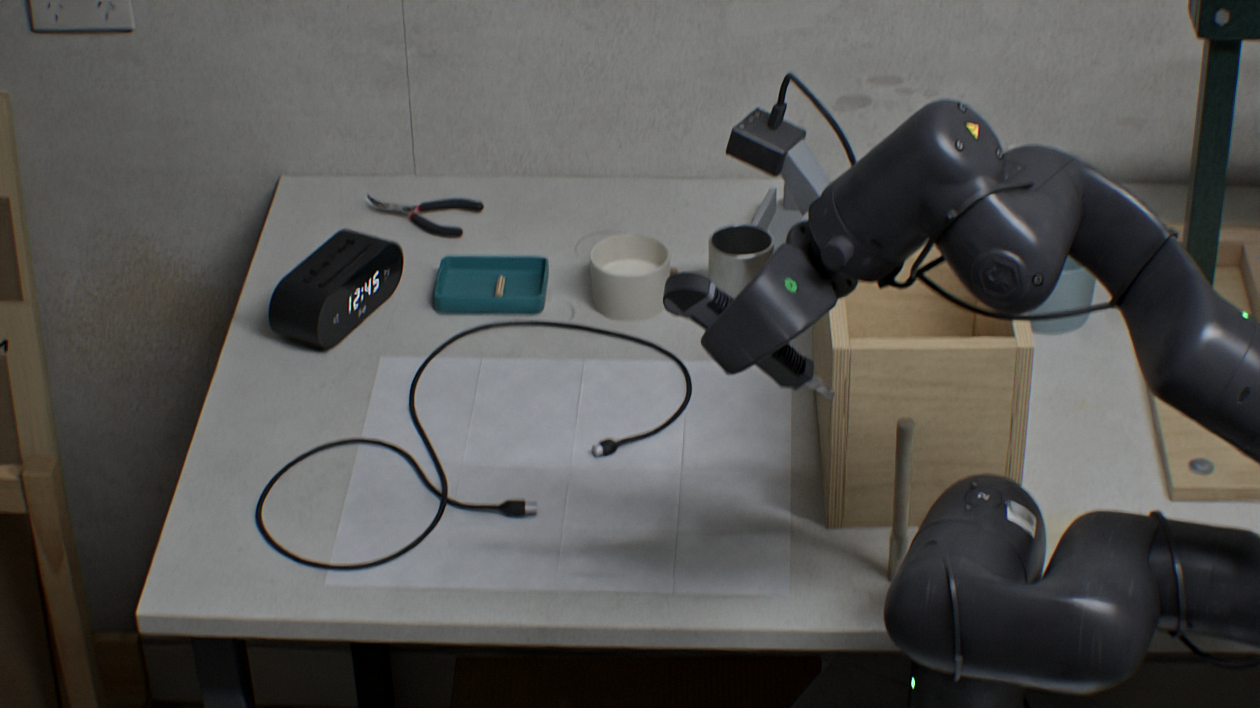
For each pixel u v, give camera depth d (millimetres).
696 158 2635
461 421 2277
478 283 2471
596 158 2642
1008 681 1803
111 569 3008
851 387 2047
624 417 2277
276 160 2664
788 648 2034
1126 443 2225
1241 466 2161
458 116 2622
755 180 2637
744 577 2078
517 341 2388
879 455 2086
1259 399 1642
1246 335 1648
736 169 2640
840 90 2579
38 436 2789
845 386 2046
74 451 2907
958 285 2301
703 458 2221
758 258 2351
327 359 2369
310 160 2662
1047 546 2103
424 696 3081
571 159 2644
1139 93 2560
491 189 2634
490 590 2072
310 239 2556
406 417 2284
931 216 1648
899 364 2033
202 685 2143
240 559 2113
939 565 1797
